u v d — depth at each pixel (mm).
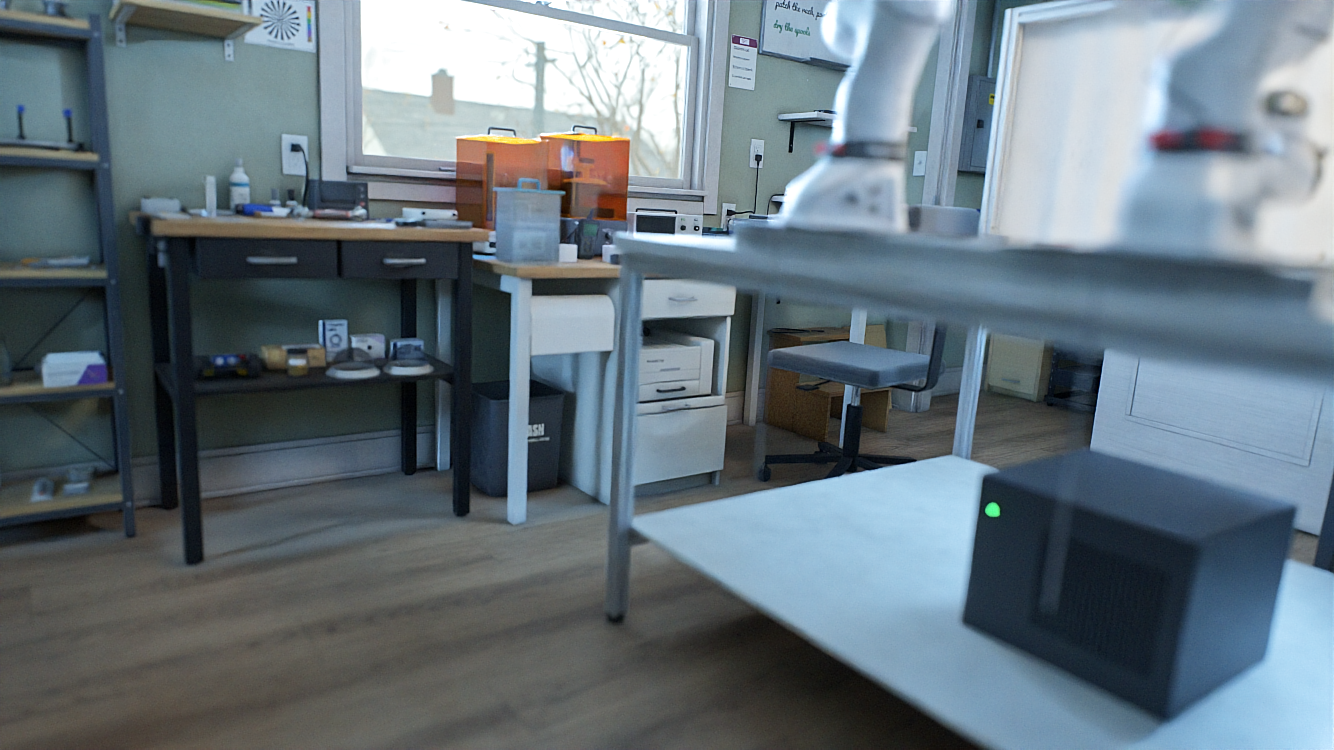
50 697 1547
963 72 3964
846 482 2300
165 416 2392
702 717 1599
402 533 2376
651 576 2192
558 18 3000
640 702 1635
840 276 1288
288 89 2499
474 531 2419
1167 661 1240
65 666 1646
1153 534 1245
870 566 1757
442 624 1888
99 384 2141
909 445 3604
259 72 2446
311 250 2101
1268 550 1359
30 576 2002
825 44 3705
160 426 2389
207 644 1753
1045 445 3732
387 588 2044
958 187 4456
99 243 2263
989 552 1470
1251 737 1231
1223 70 935
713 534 1881
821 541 1876
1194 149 941
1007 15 2396
